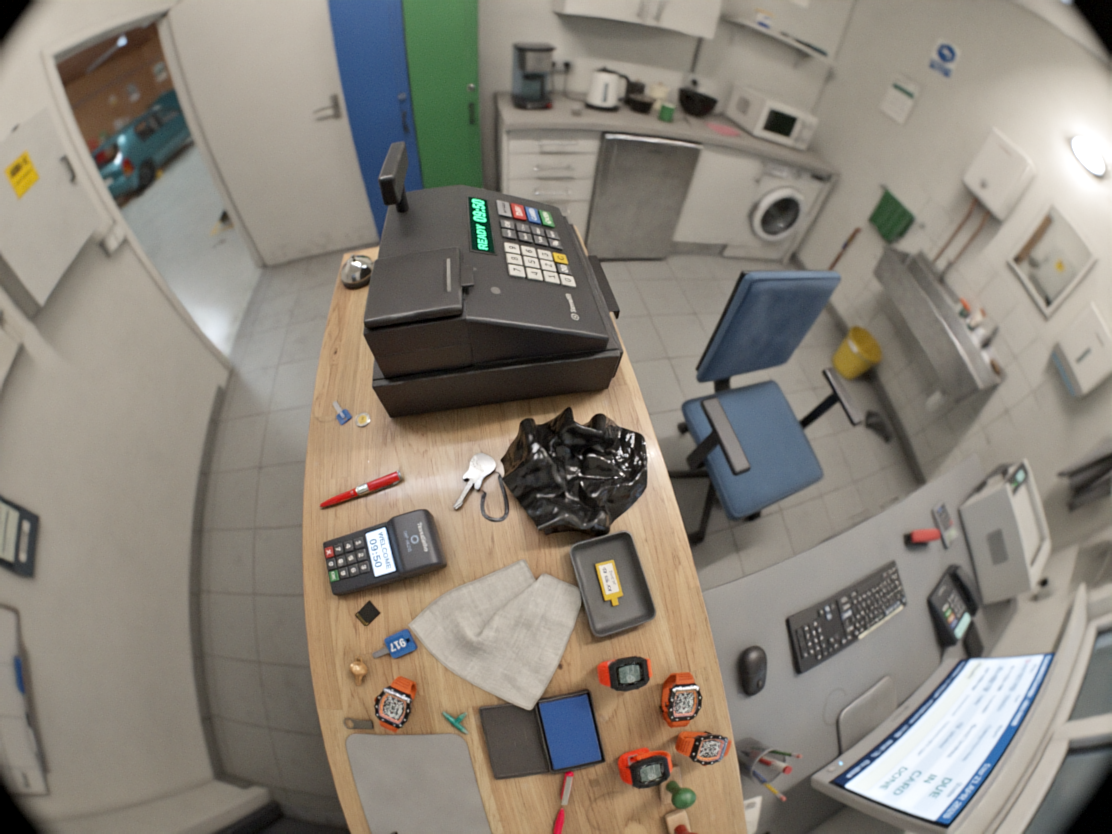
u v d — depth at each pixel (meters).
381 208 1.688
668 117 1.497
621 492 0.516
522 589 0.467
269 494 1.393
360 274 0.690
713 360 1.056
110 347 0.774
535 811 0.311
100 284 0.678
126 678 0.506
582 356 0.534
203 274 2.102
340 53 0.922
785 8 1.085
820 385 1.915
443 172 1.605
